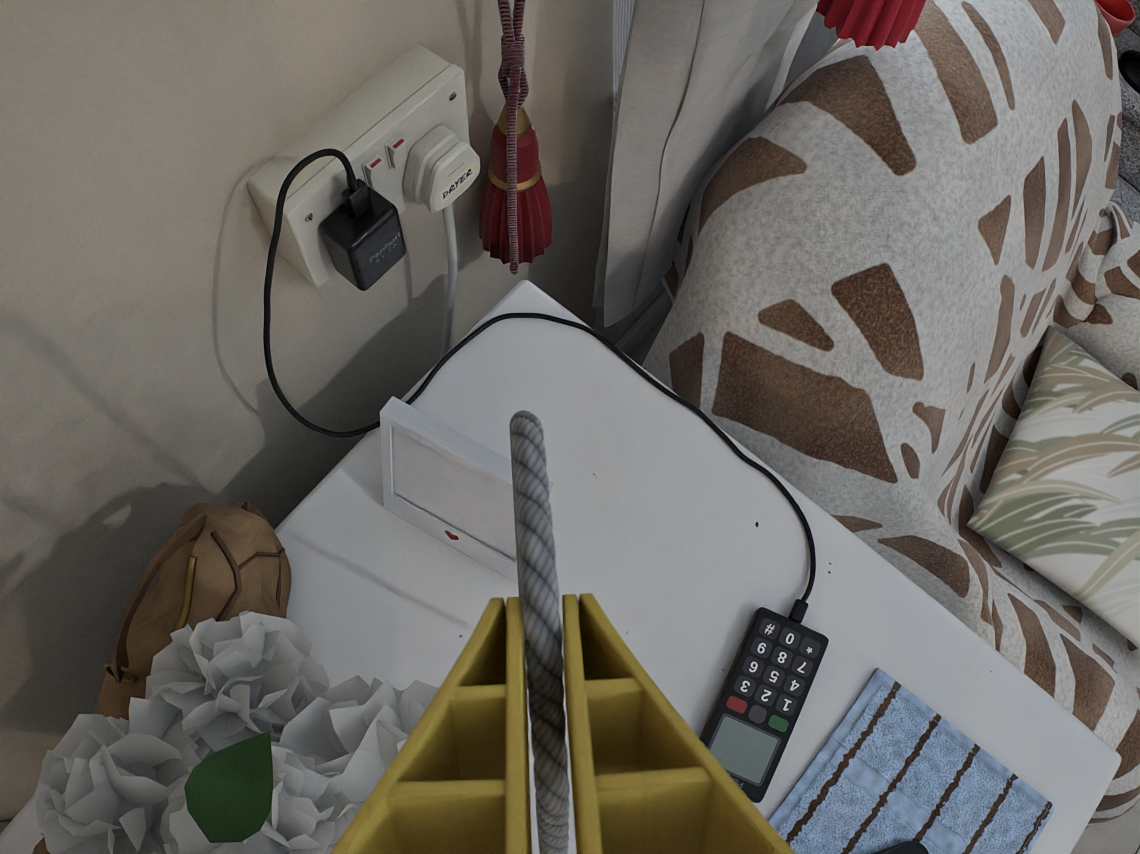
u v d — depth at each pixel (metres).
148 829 0.324
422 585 0.591
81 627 0.631
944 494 0.973
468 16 0.543
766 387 0.739
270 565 0.563
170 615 0.506
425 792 0.085
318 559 0.593
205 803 0.273
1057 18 0.728
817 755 0.558
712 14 0.523
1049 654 0.882
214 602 0.514
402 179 0.544
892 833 0.538
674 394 0.646
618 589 0.596
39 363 0.425
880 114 0.661
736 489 0.626
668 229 0.833
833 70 0.689
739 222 0.704
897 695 0.573
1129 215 1.596
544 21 0.623
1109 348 1.127
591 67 0.738
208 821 0.272
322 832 0.305
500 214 0.698
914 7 0.594
